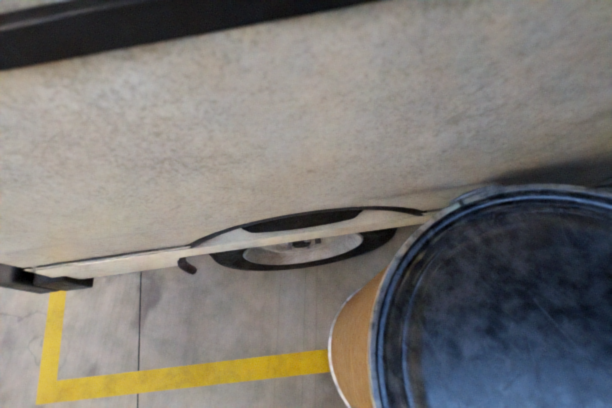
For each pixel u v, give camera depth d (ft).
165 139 1.398
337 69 1.145
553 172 2.260
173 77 1.100
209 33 0.970
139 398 4.353
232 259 3.688
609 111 1.566
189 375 4.382
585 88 1.388
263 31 0.990
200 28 0.907
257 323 4.524
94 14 0.838
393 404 1.547
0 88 1.079
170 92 1.159
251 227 2.963
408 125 1.495
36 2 0.853
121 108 1.205
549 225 1.710
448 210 1.794
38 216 1.943
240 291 4.708
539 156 1.960
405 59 1.137
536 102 1.440
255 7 0.868
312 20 0.972
